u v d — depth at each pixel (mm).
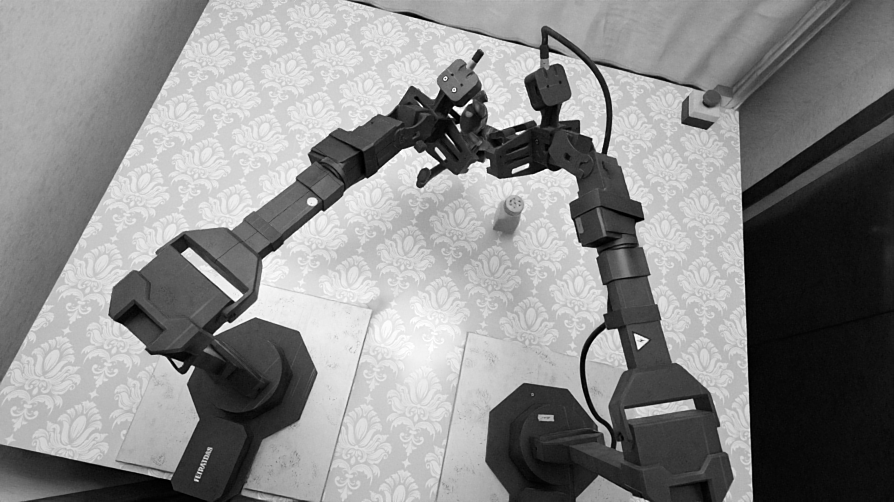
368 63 1183
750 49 1142
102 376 864
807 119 1388
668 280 1066
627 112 1223
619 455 626
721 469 480
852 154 1251
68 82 951
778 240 1450
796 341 1291
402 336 952
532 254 1049
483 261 1030
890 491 970
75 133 999
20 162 888
